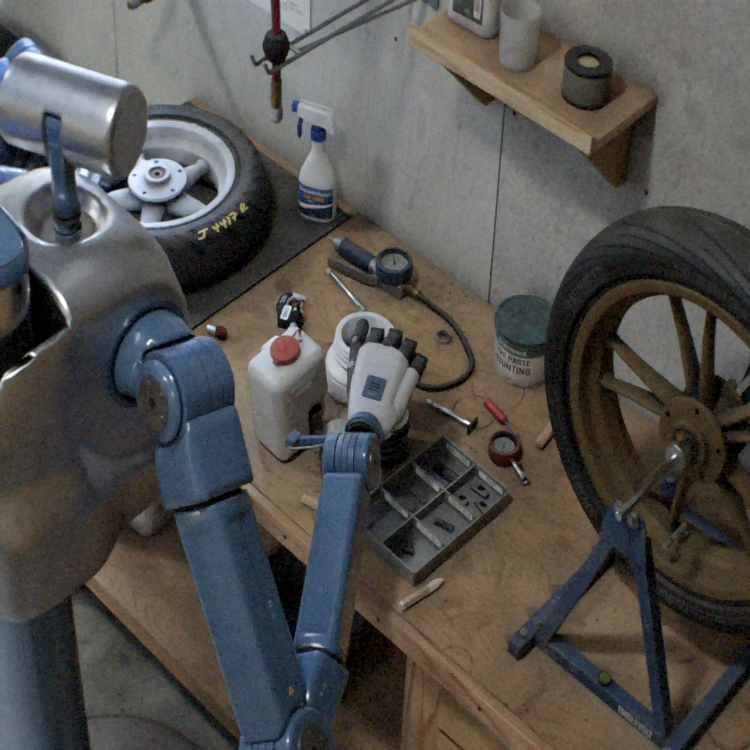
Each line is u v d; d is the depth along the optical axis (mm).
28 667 2427
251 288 3146
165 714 3557
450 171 3073
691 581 2443
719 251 2160
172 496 2190
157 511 3603
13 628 2388
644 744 2429
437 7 2911
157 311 2226
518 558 2686
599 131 2527
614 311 2377
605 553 2339
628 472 2521
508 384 2981
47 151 2186
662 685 2371
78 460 2222
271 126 3442
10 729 2582
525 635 2531
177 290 2260
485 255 3094
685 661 2543
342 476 2451
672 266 2203
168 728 3180
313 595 2368
